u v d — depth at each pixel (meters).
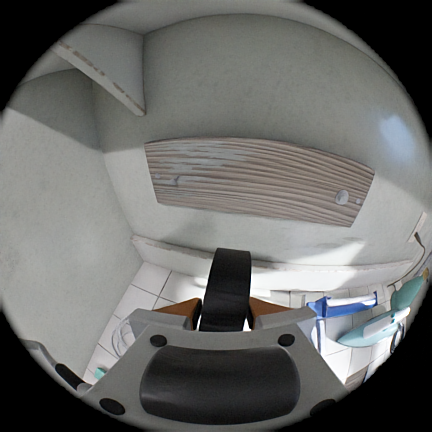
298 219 0.177
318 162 0.126
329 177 0.130
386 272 0.172
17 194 0.062
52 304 0.102
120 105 0.157
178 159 0.173
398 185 0.088
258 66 0.096
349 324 0.167
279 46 0.068
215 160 0.162
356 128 0.094
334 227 0.187
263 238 0.244
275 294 0.308
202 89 0.130
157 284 0.347
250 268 0.083
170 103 0.148
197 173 0.178
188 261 0.319
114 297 0.275
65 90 0.082
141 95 0.136
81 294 0.180
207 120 0.154
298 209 0.168
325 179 0.134
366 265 0.203
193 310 0.073
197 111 0.149
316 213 0.163
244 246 0.269
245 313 0.064
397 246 0.137
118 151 0.211
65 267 0.155
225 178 0.173
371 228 0.157
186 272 0.360
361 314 0.169
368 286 0.227
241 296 0.070
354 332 0.121
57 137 0.114
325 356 0.119
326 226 0.192
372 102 0.054
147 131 0.179
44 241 0.117
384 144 0.077
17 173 0.056
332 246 0.211
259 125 0.142
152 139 0.186
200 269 0.328
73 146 0.153
